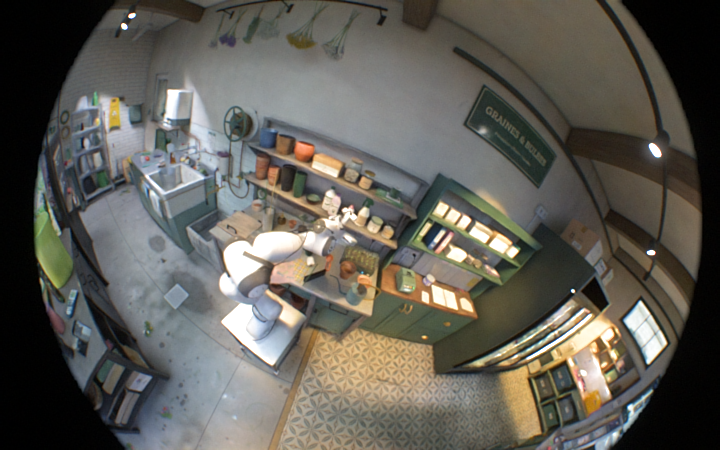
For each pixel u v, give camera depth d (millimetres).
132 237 852
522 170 988
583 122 516
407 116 1005
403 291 1282
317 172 1061
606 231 914
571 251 712
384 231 1268
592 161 704
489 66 700
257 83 961
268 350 654
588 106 370
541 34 257
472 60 699
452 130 994
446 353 1477
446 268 1525
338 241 1546
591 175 775
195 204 1291
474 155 1043
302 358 1184
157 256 1012
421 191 1177
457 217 1064
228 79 929
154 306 680
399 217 1377
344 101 1008
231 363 824
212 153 1289
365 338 1627
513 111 804
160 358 424
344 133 1121
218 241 1038
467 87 823
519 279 1133
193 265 1279
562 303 634
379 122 1053
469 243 1356
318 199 1284
